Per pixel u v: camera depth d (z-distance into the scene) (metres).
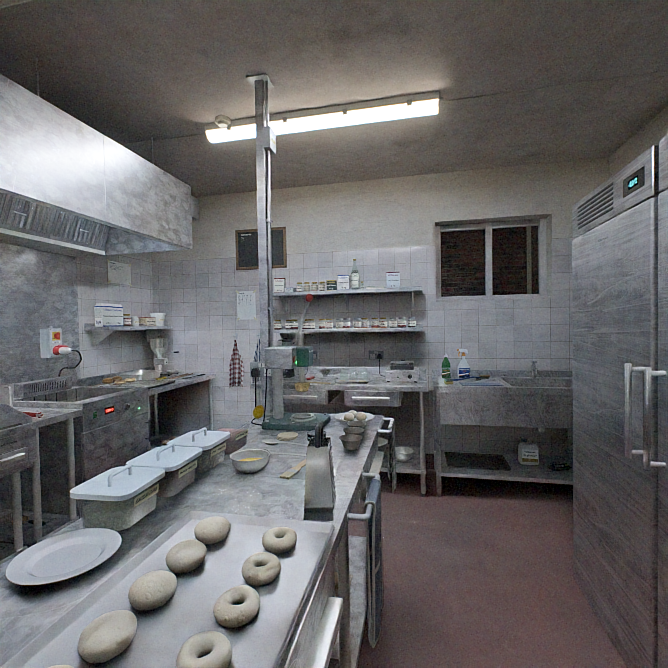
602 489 1.726
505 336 3.578
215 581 0.782
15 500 2.116
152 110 2.513
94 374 3.566
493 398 3.032
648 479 1.376
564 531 2.610
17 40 1.882
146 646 0.626
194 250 4.231
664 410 1.280
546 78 2.255
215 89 2.302
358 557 1.995
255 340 4.106
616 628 1.618
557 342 3.486
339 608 0.833
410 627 1.814
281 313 4.036
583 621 1.831
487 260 3.734
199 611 0.701
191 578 0.793
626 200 1.504
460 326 3.660
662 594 1.304
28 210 2.608
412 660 1.637
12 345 2.849
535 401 2.968
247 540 0.929
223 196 4.141
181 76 2.176
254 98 2.401
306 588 0.754
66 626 0.668
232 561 0.848
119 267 3.879
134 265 4.087
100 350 3.637
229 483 1.272
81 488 1.005
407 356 3.773
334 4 1.704
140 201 2.566
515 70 2.178
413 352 3.759
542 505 2.981
